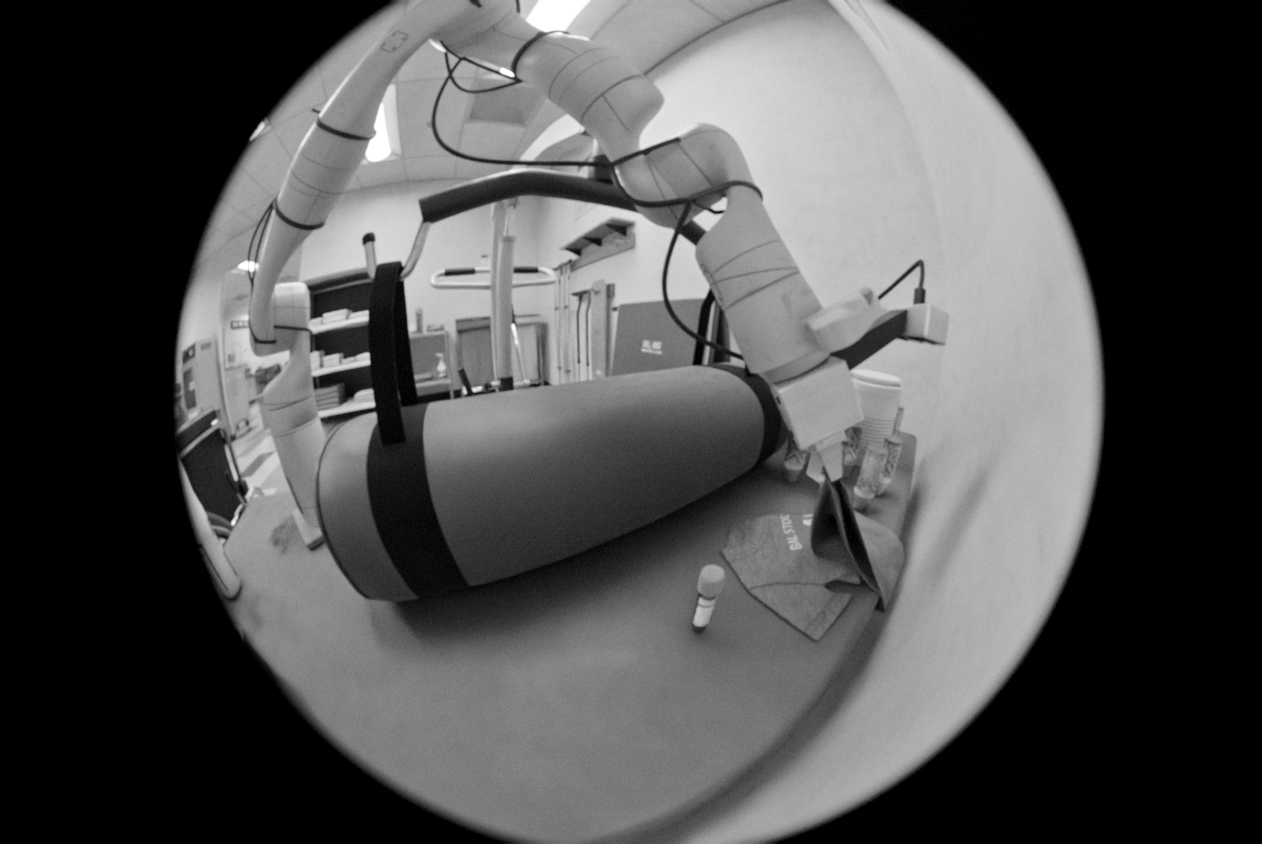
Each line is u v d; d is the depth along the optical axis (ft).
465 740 0.197
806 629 0.533
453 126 4.372
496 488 0.616
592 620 0.644
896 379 1.244
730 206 0.535
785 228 2.814
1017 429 0.198
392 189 6.018
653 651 0.547
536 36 0.276
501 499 0.617
